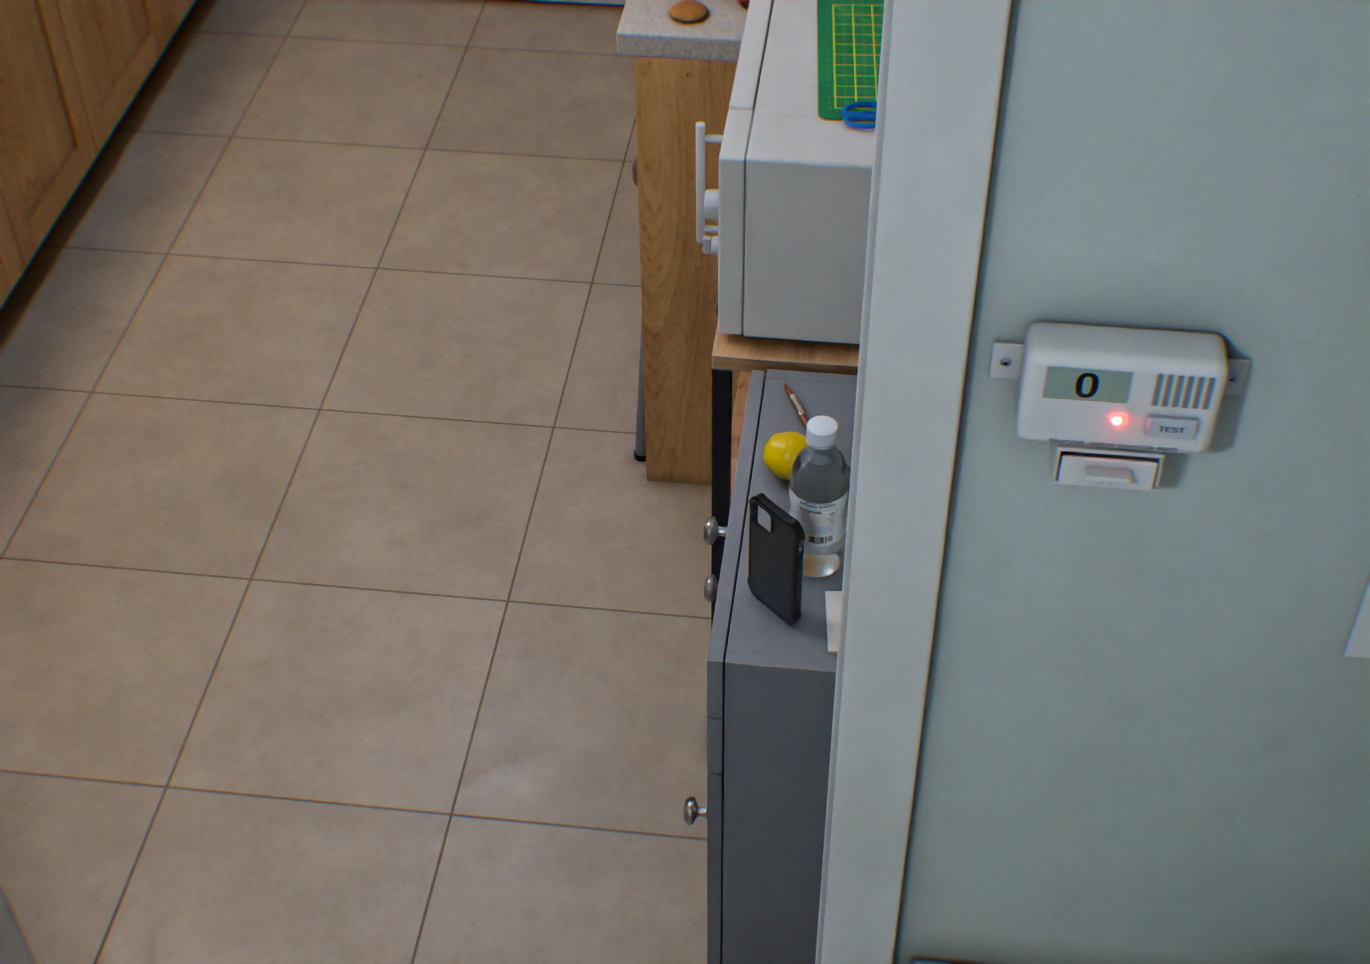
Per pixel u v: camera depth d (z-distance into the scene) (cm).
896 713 139.2
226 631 312.9
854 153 221.4
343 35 456.5
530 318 374.0
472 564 323.8
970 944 161.0
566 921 270.7
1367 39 99.1
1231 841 146.8
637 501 334.9
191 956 267.0
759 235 228.3
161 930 270.3
